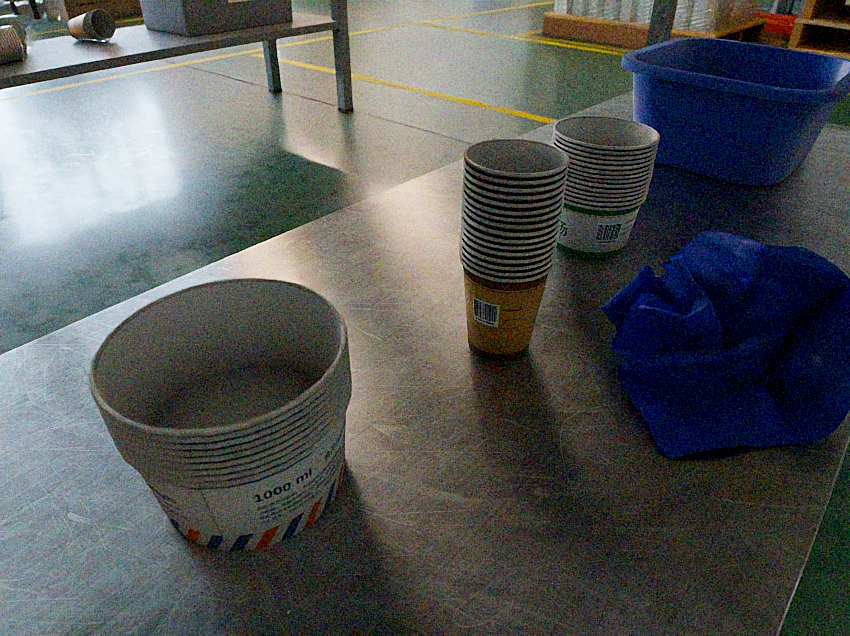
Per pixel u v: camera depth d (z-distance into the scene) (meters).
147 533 0.367
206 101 2.156
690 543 0.363
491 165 0.469
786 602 0.329
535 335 0.544
